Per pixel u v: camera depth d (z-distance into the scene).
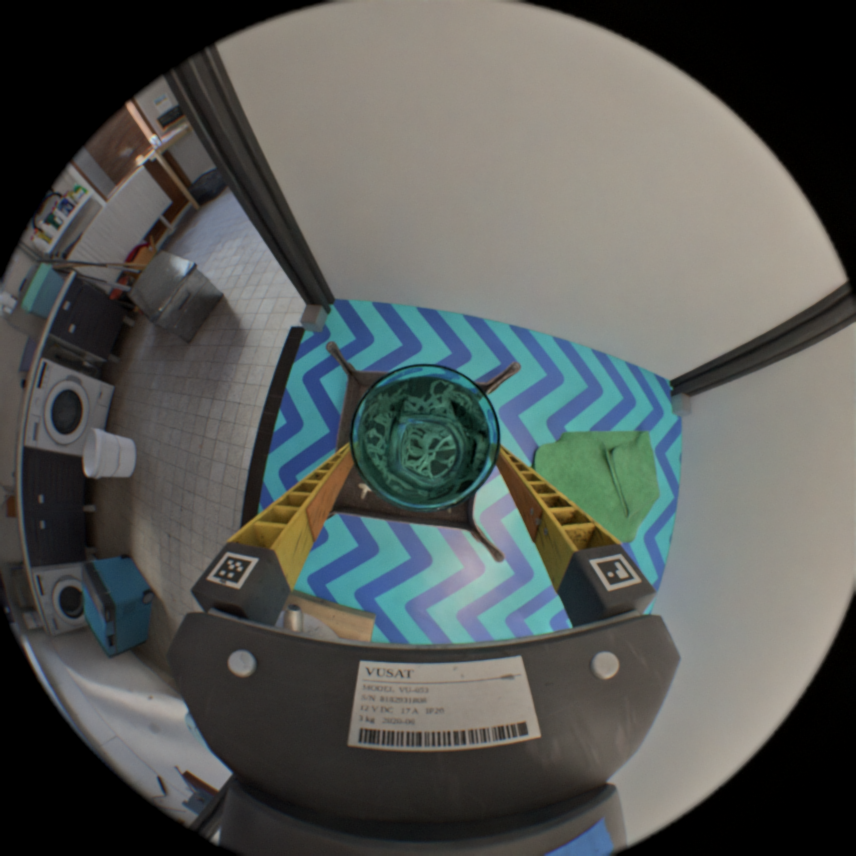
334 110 0.085
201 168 1.301
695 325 0.204
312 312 0.332
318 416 0.340
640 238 0.145
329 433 0.337
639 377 0.342
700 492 0.268
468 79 0.058
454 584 0.311
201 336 1.249
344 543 0.319
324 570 0.314
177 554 1.079
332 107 0.082
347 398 0.299
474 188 0.158
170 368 1.230
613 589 0.053
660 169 0.072
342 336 0.355
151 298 0.929
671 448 0.327
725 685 0.084
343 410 0.291
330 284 0.328
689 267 0.141
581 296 0.253
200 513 1.111
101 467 0.859
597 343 0.331
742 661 0.082
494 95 0.068
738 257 0.089
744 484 0.185
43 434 0.527
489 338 0.351
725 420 0.232
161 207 1.130
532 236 0.195
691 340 0.231
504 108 0.077
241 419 1.171
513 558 0.313
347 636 0.285
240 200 0.144
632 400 0.337
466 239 0.220
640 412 0.335
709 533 0.231
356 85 0.064
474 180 0.150
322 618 0.289
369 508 0.323
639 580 0.053
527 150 0.109
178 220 1.501
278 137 0.101
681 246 0.126
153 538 1.090
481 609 0.305
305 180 0.156
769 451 0.147
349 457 0.152
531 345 0.349
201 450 1.155
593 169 0.104
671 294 0.185
